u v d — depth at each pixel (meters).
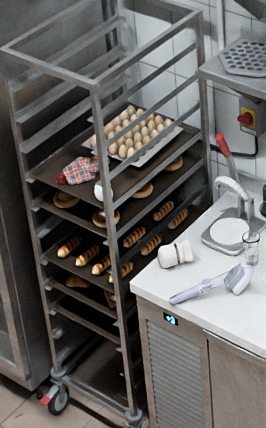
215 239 3.712
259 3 3.541
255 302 3.480
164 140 3.859
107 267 3.889
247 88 3.403
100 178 3.720
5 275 3.940
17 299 4.048
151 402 3.905
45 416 4.324
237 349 3.391
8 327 4.106
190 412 3.789
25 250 4.001
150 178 3.710
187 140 3.871
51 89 3.872
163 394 3.835
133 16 3.970
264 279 3.537
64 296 4.101
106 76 3.291
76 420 4.302
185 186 4.250
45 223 3.890
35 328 4.192
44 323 4.235
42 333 4.242
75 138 3.904
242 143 3.933
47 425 4.284
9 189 3.825
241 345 3.366
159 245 3.987
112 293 3.886
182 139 3.914
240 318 3.418
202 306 3.471
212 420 3.719
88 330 4.326
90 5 3.932
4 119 3.699
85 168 3.728
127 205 3.790
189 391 3.731
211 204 4.093
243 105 3.743
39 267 3.942
